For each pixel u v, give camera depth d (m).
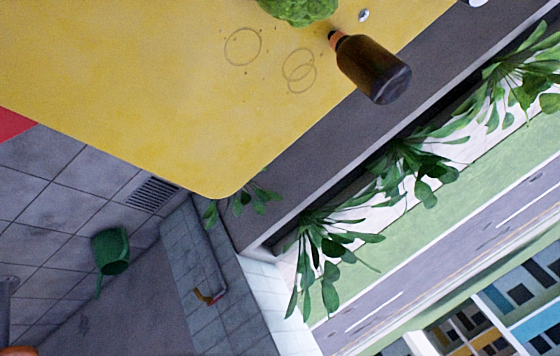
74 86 0.479
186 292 1.712
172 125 0.607
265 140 0.752
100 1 0.419
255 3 0.514
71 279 2.011
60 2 0.401
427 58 1.500
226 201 1.818
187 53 0.522
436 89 1.425
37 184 1.439
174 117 0.597
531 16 1.331
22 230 1.579
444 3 0.698
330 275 1.717
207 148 0.688
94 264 2.009
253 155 0.770
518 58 1.596
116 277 2.184
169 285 1.918
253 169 0.808
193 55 0.529
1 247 1.594
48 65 0.444
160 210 1.931
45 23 0.410
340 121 1.621
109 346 1.991
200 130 0.646
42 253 1.746
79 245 1.831
